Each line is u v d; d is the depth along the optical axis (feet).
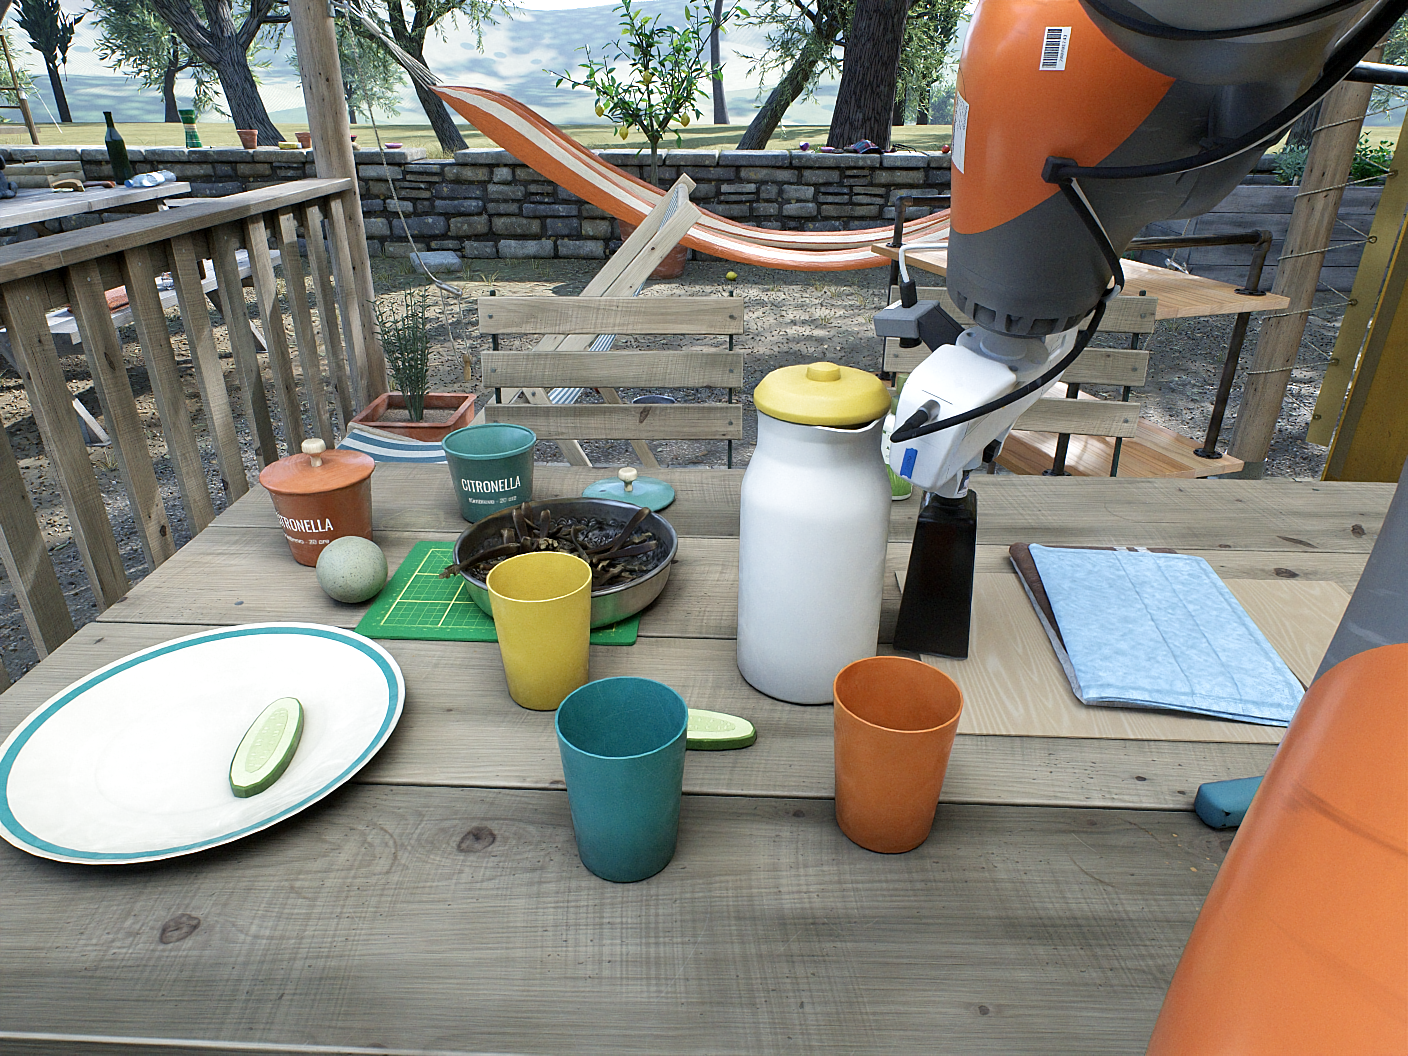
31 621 4.945
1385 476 8.218
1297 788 0.545
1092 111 1.533
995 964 1.616
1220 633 2.448
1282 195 18.155
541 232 21.694
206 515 6.511
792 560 2.107
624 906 1.726
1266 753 2.127
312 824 1.912
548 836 1.885
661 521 2.850
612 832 1.701
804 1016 1.525
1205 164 1.365
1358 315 8.503
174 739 2.131
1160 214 1.720
